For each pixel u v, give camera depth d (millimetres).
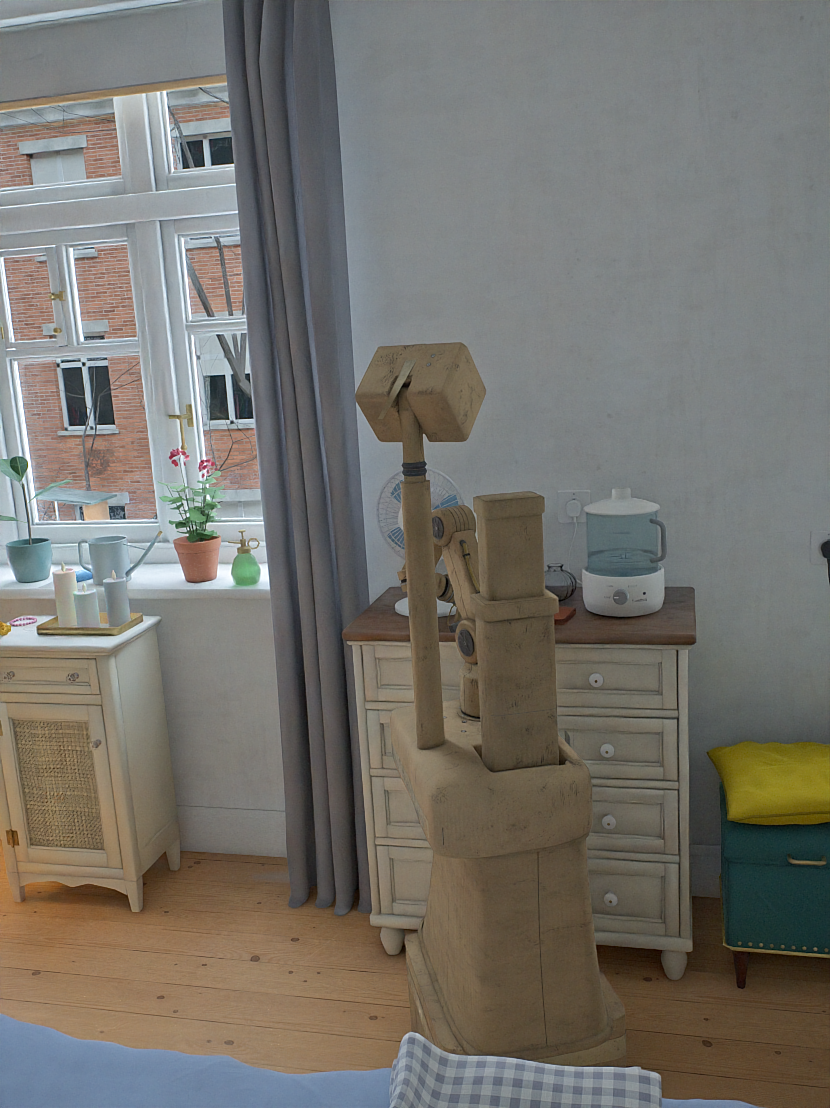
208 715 3127
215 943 2721
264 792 3138
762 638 2635
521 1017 1895
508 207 2557
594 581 2386
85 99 2979
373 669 2443
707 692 2698
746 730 2695
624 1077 1268
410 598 1884
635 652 2288
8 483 3415
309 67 2426
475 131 2538
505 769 1845
